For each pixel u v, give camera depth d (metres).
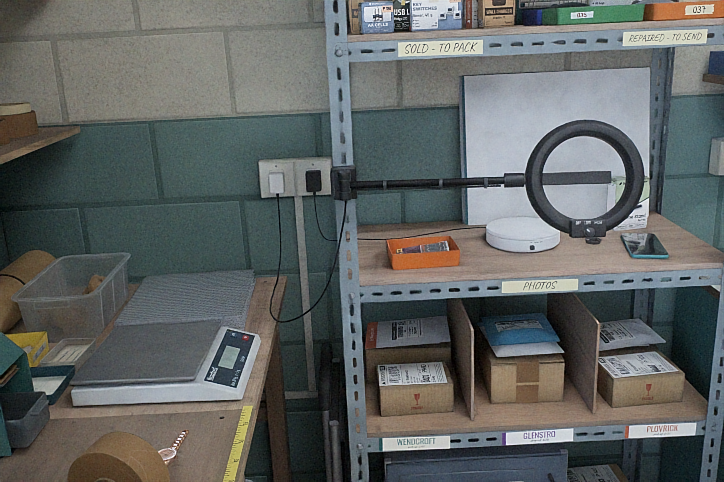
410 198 1.761
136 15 1.622
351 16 1.427
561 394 1.556
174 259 1.794
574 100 1.677
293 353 1.878
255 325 1.492
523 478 1.546
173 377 1.172
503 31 1.249
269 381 1.802
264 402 1.920
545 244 1.486
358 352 1.421
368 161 1.732
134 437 0.889
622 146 1.224
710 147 1.742
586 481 1.861
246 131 1.703
